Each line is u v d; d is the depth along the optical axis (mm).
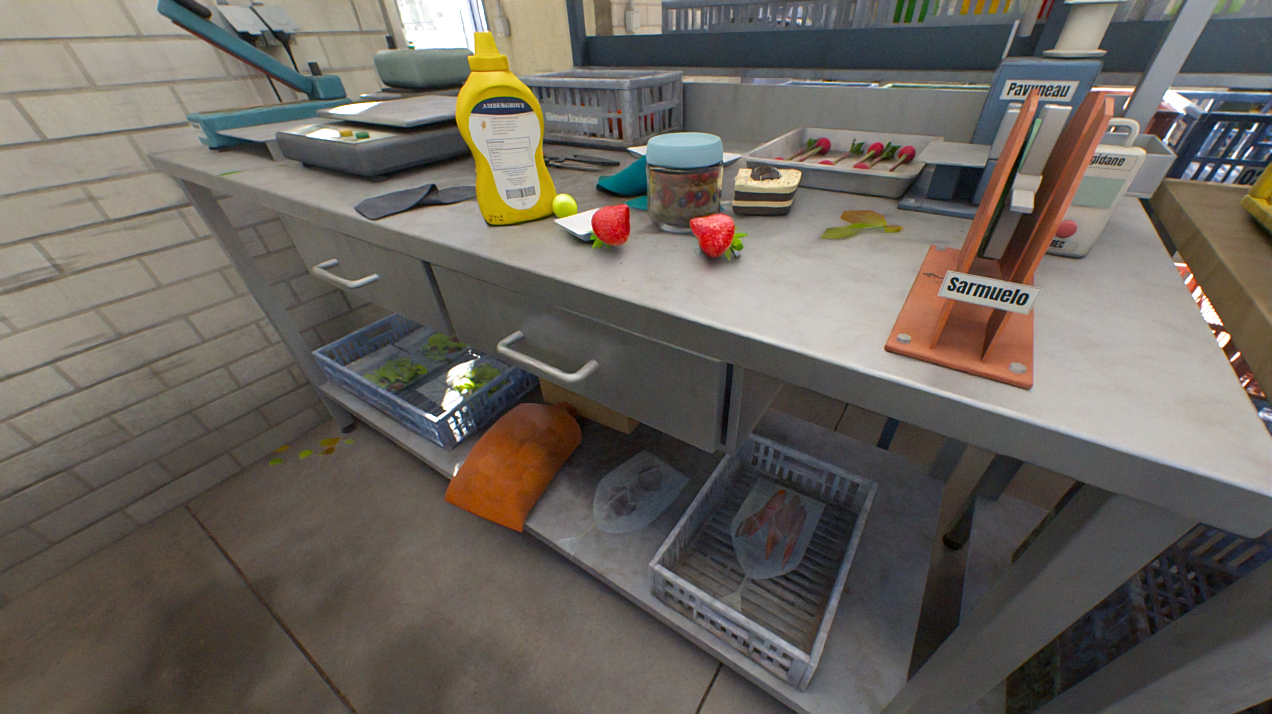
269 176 800
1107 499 289
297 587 1111
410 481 1367
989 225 393
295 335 1309
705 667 949
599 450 1159
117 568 1165
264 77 1175
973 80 742
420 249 555
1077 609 341
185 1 882
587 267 456
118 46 969
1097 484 266
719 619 752
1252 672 294
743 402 444
